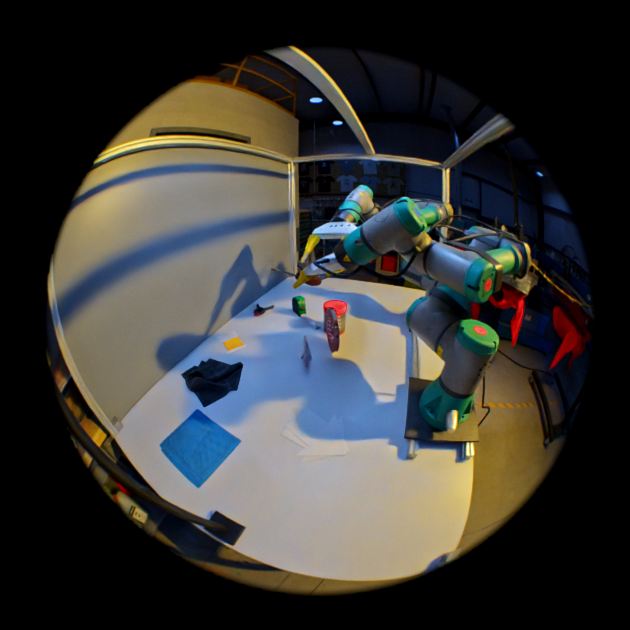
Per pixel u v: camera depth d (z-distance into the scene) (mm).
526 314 1843
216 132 1021
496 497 546
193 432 371
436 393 369
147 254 411
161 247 451
